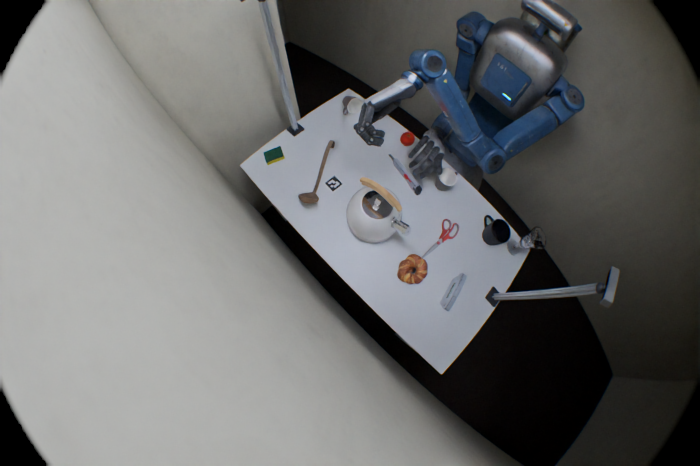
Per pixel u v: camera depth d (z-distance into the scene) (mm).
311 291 747
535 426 1148
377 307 767
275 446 76
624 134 520
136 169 153
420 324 752
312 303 562
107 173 100
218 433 58
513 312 1464
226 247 281
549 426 1122
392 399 354
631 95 355
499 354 1378
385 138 951
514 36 485
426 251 822
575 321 1417
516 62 555
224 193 640
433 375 1351
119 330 54
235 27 503
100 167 93
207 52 512
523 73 565
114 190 102
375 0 1132
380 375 482
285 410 111
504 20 486
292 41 2222
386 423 217
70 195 55
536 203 1422
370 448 136
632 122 434
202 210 294
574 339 1368
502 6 626
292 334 248
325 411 147
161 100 515
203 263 180
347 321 962
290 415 110
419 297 777
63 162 53
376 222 713
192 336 97
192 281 140
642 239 640
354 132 956
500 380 1317
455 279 763
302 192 874
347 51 1808
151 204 150
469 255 820
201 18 393
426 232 841
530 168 1285
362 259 810
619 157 621
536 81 546
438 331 744
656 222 494
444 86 511
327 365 255
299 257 1559
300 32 1985
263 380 122
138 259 95
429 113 1727
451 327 748
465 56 783
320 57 2154
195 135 743
